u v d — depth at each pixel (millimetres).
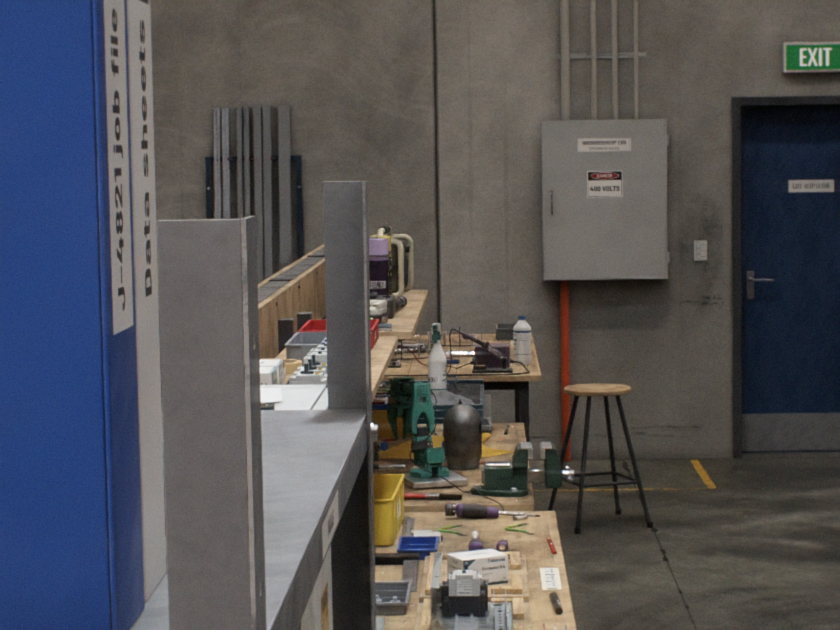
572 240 11210
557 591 4114
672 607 7790
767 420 11514
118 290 843
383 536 4599
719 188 11297
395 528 4675
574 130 11156
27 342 823
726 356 11379
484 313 11402
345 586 1586
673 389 11405
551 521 4877
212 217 11391
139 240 905
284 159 11265
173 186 11396
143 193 919
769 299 11455
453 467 5668
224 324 777
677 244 11333
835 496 10137
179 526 785
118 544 836
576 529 9288
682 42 11233
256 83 11330
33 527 830
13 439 827
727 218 11311
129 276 870
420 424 6610
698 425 11418
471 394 7092
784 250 11427
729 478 10737
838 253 11419
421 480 5386
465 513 4913
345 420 1508
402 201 11361
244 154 11293
